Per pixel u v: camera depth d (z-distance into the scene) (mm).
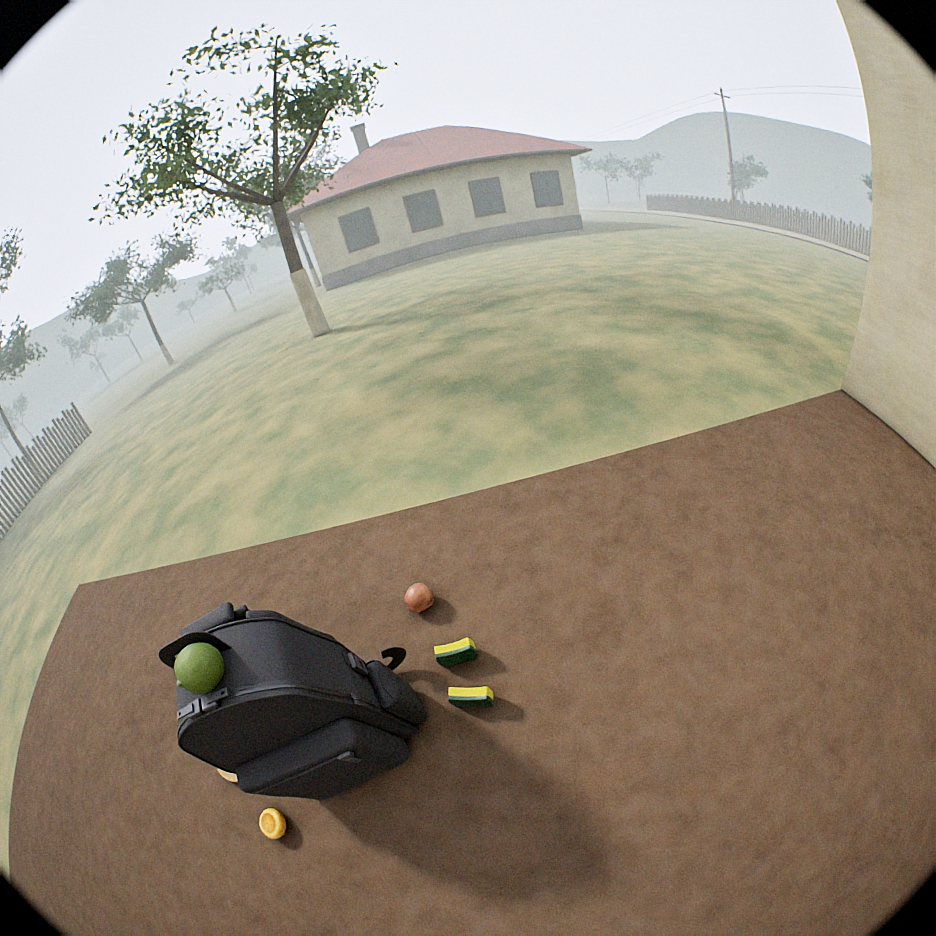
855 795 198
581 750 525
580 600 781
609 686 610
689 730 486
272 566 1087
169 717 663
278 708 342
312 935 242
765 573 669
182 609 999
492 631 775
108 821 327
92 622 1003
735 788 360
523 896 319
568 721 577
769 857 214
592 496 1021
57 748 464
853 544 603
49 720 553
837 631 479
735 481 910
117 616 1015
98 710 648
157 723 643
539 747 551
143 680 764
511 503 1078
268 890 317
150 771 513
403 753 528
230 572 1104
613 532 904
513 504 1073
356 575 990
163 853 318
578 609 765
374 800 508
